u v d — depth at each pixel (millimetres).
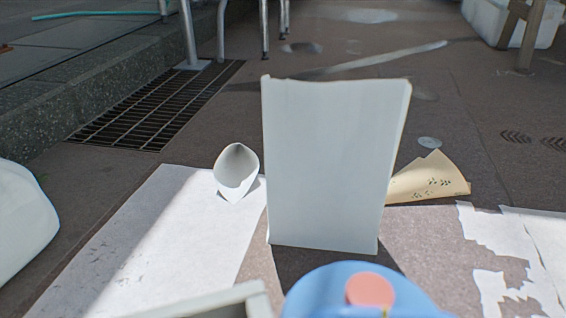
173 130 1208
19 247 671
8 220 661
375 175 657
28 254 690
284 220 743
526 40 1624
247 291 452
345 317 321
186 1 1592
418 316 321
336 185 676
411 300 440
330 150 635
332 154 640
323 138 620
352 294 390
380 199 684
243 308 454
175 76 1648
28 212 696
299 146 635
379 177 658
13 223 668
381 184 666
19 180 684
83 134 1182
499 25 1944
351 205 697
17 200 682
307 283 471
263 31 1745
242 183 948
